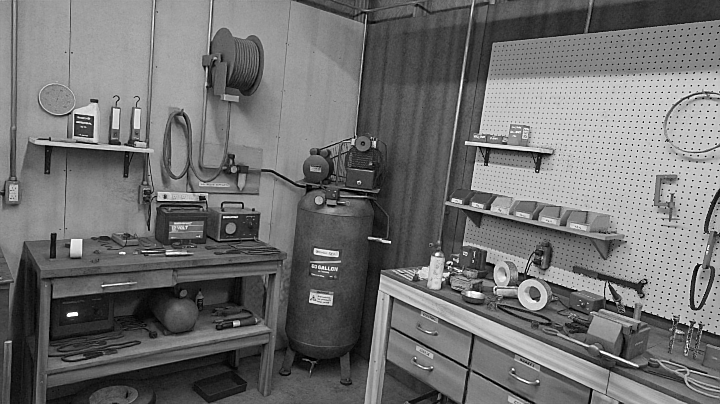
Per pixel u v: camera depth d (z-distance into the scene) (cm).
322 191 313.5
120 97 267.8
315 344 312.9
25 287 250.2
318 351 315.1
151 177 275.4
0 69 234.3
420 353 237.5
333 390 316.7
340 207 303.3
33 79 242.7
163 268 243.2
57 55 247.0
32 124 245.5
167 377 309.9
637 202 220.1
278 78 325.2
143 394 268.7
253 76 279.6
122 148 254.3
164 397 287.7
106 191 271.6
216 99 301.3
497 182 275.1
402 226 335.7
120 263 231.8
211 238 302.5
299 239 314.2
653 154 215.4
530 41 260.1
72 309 252.2
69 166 258.5
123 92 268.3
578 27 243.3
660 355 183.0
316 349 314.1
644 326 174.4
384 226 349.5
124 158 274.0
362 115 368.2
